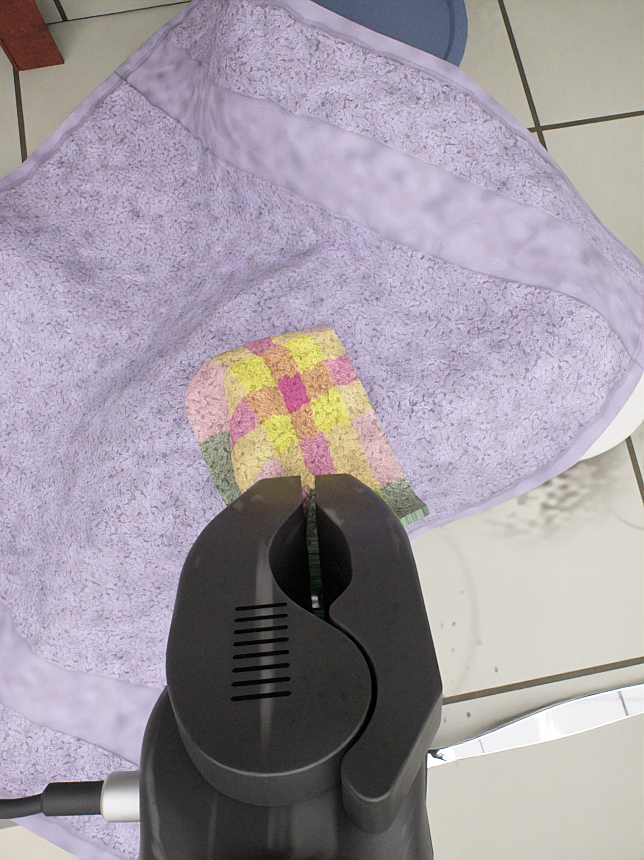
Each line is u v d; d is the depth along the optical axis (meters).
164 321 0.343
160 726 0.150
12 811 0.153
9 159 0.386
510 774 0.321
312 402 0.261
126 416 0.287
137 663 0.313
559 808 0.318
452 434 0.273
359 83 0.288
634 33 0.407
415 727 0.133
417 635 0.154
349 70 0.288
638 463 0.352
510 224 0.287
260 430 0.244
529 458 0.288
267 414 0.248
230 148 0.322
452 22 0.302
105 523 0.272
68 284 0.346
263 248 0.339
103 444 0.295
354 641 0.156
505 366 0.272
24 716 0.310
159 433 0.273
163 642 0.313
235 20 0.291
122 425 0.288
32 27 0.369
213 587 0.172
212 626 0.160
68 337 0.342
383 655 0.150
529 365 0.270
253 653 0.152
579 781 0.321
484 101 0.299
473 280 0.290
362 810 0.123
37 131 0.390
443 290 0.297
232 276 0.335
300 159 0.296
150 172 0.380
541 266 0.278
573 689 0.329
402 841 0.129
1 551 0.331
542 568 0.341
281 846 0.126
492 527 0.345
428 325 0.294
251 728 0.135
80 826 0.308
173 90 0.385
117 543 0.272
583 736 0.325
